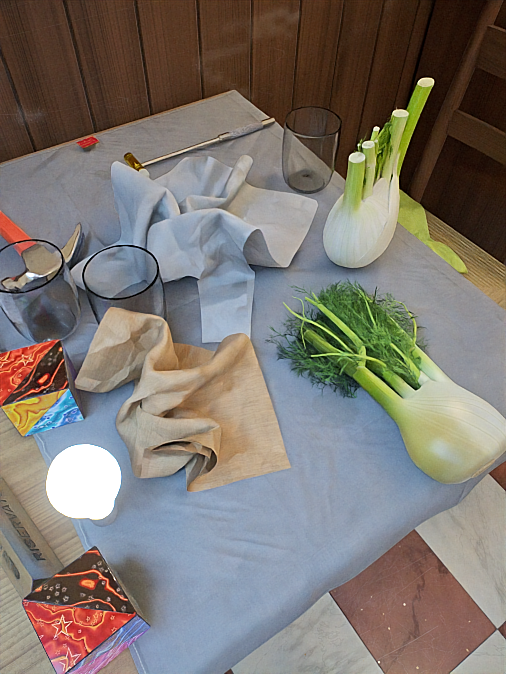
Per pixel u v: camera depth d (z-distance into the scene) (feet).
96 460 1.332
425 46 4.030
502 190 4.010
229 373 1.832
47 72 2.680
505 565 3.840
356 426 1.792
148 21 2.788
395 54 3.973
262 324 2.055
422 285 2.197
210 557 1.526
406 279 2.217
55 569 1.461
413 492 1.646
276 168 2.674
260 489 1.652
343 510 1.612
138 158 2.705
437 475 1.566
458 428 1.564
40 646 1.386
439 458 1.551
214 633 1.399
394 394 1.716
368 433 1.777
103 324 1.646
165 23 2.846
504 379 1.919
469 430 1.558
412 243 2.349
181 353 1.907
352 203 1.917
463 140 3.452
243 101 3.044
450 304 2.136
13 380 1.636
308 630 3.563
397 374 1.731
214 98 3.077
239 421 1.781
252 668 3.425
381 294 2.162
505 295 3.433
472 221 4.381
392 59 3.991
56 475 1.304
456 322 2.079
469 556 3.874
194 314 2.080
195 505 1.618
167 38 2.909
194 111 2.988
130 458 1.676
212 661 1.388
